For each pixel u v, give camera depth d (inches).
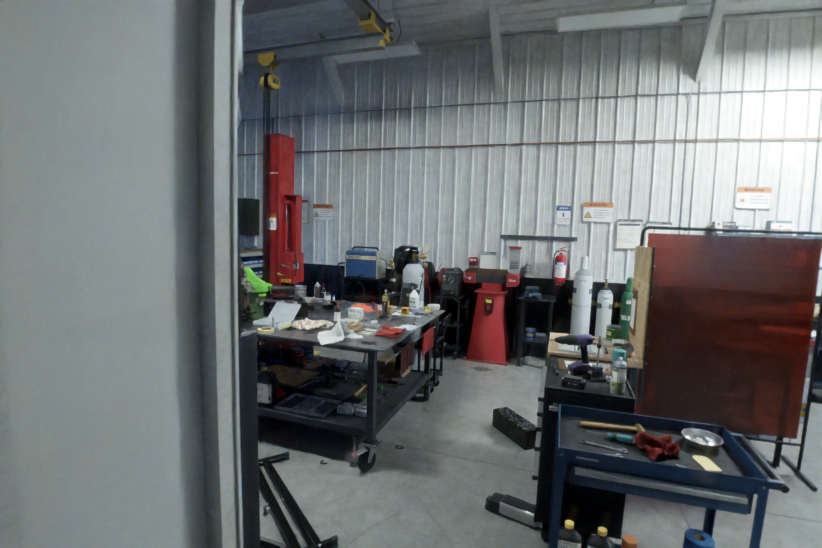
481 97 231.03
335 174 263.37
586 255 220.08
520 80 223.60
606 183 214.12
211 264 10.68
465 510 101.23
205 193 10.57
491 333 217.39
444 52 234.90
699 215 201.77
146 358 9.52
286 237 205.63
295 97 268.32
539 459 87.72
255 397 33.24
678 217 204.82
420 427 144.21
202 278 10.82
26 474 7.27
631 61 205.89
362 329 130.71
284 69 269.51
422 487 110.10
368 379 114.93
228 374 11.32
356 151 257.65
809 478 115.36
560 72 216.98
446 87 236.81
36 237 7.28
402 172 249.18
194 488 11.02
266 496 101.40
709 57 187.99
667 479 60.18
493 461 123.74
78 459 8.15
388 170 251.91
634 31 204.20
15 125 6.85
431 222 245.87
